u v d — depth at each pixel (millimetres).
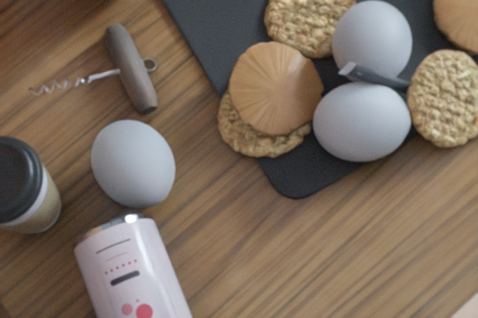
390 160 684
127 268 608
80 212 691
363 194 678
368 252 665
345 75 670
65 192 697
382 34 639
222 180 690
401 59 649
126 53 704
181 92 714
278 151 680
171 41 727
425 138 661
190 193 689
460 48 690
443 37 706
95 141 660
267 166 686
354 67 614
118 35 709
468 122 672
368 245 666
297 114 675
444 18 696
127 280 605
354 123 628
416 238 665
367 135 630
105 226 618
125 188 636
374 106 630
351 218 673
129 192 637
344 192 680
